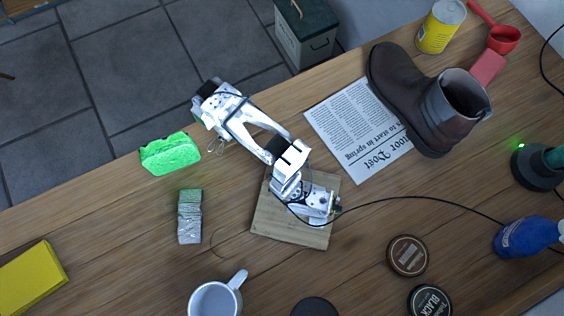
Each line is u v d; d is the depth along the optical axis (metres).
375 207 0.747
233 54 1.920
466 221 0.739
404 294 0.693
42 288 0.669
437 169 0.775
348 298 0.689
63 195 0.750
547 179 0.739
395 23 1.415
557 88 0.837
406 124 0.771
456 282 0.700
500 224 0.738
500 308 0.641
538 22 0.888
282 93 0.832
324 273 0.704
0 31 1.956
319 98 0.828
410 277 0.681
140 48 1.927
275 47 1.943
